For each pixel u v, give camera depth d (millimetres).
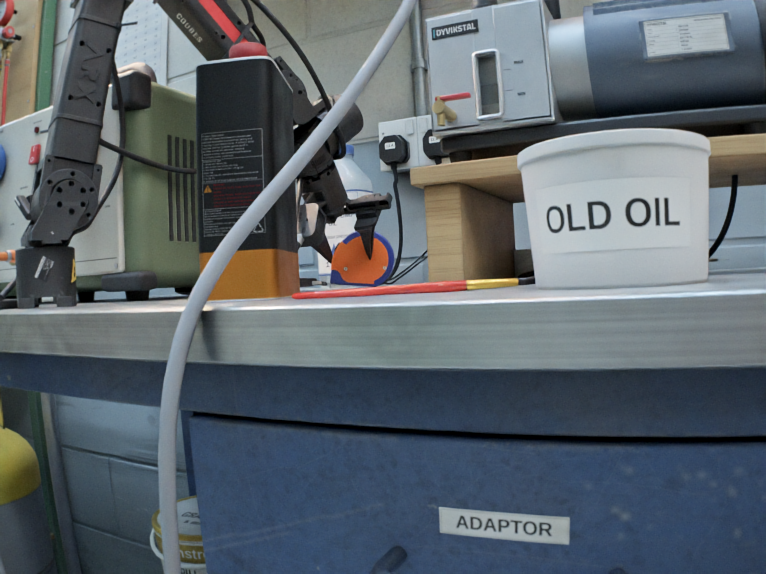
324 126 424
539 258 366
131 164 678
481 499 330
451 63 593
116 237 677
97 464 1482
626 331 262
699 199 329
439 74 598
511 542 323
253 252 465
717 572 275
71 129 553
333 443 369
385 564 330
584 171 328
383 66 1102
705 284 310
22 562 971
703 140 328
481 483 330
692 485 282
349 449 365
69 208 541
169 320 376
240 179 465
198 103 467
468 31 583
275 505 390
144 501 1410
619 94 540
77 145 557
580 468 307
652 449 291
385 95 1102
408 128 1032
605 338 266
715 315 245
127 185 679
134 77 662
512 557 323
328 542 374
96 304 599
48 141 564
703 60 493
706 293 248
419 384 343
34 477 1052
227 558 411
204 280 360
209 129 465
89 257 697
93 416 1477
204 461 415
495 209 714
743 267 856
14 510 975
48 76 1497
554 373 311
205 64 465
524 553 320
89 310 415
